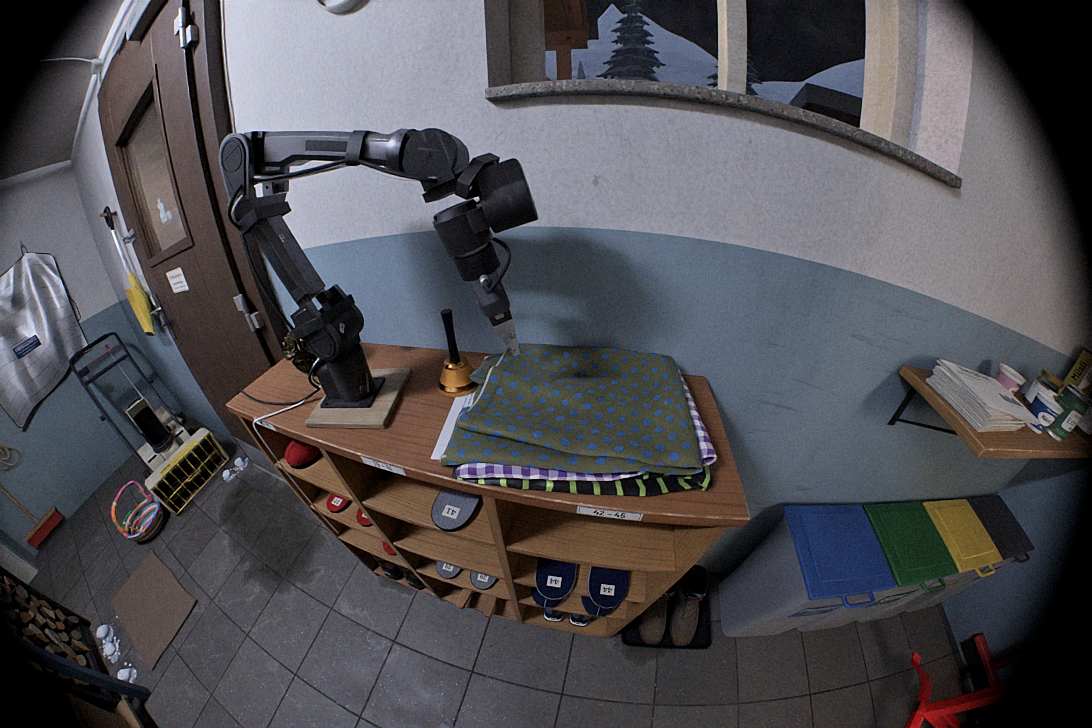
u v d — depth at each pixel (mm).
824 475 560
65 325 787
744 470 615
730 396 521
